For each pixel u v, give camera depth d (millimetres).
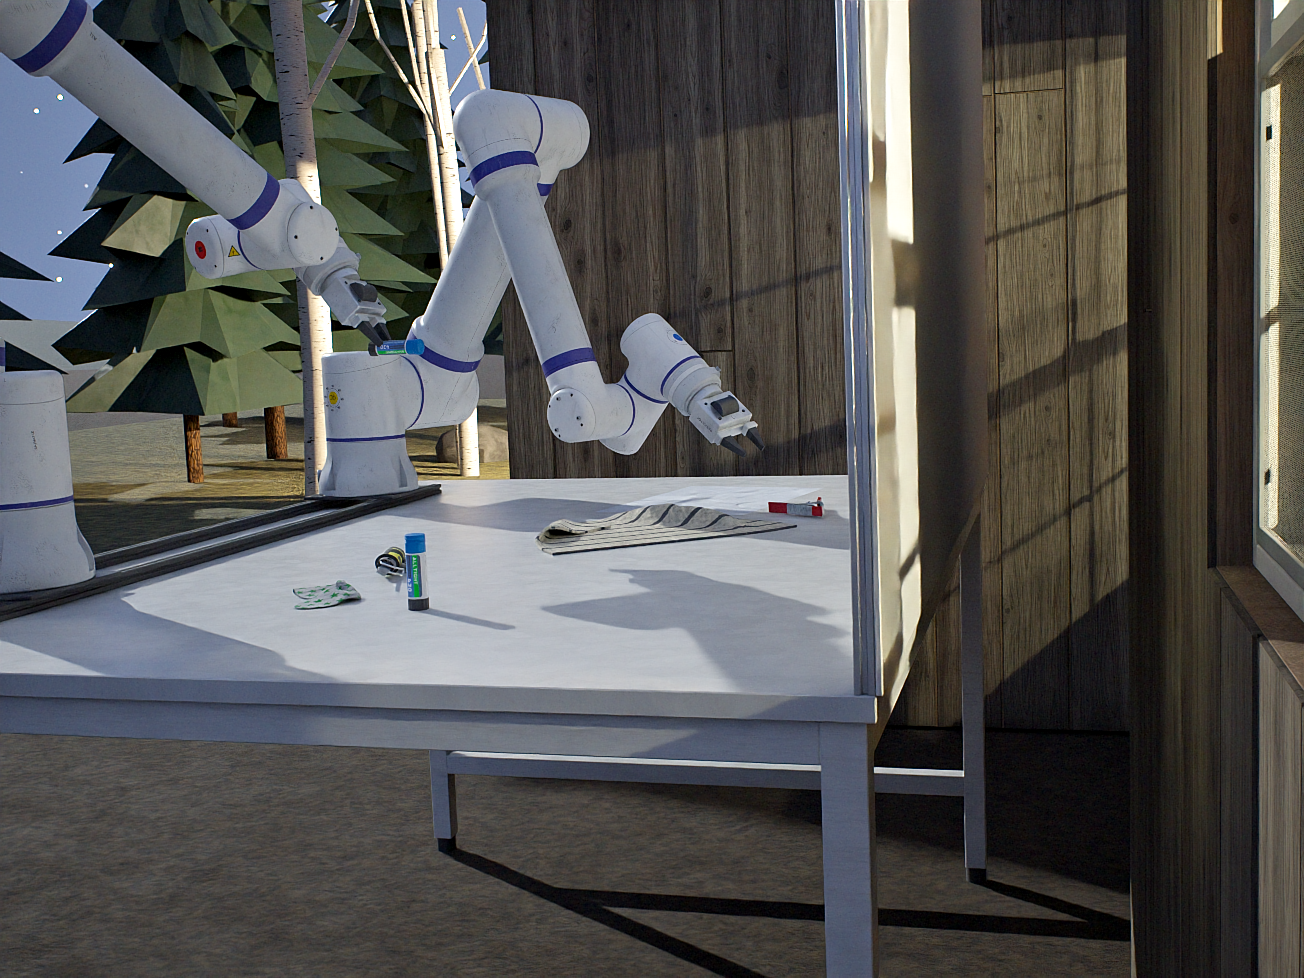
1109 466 4181
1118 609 4221
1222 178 1299
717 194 4361
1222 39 1286
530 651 1578
